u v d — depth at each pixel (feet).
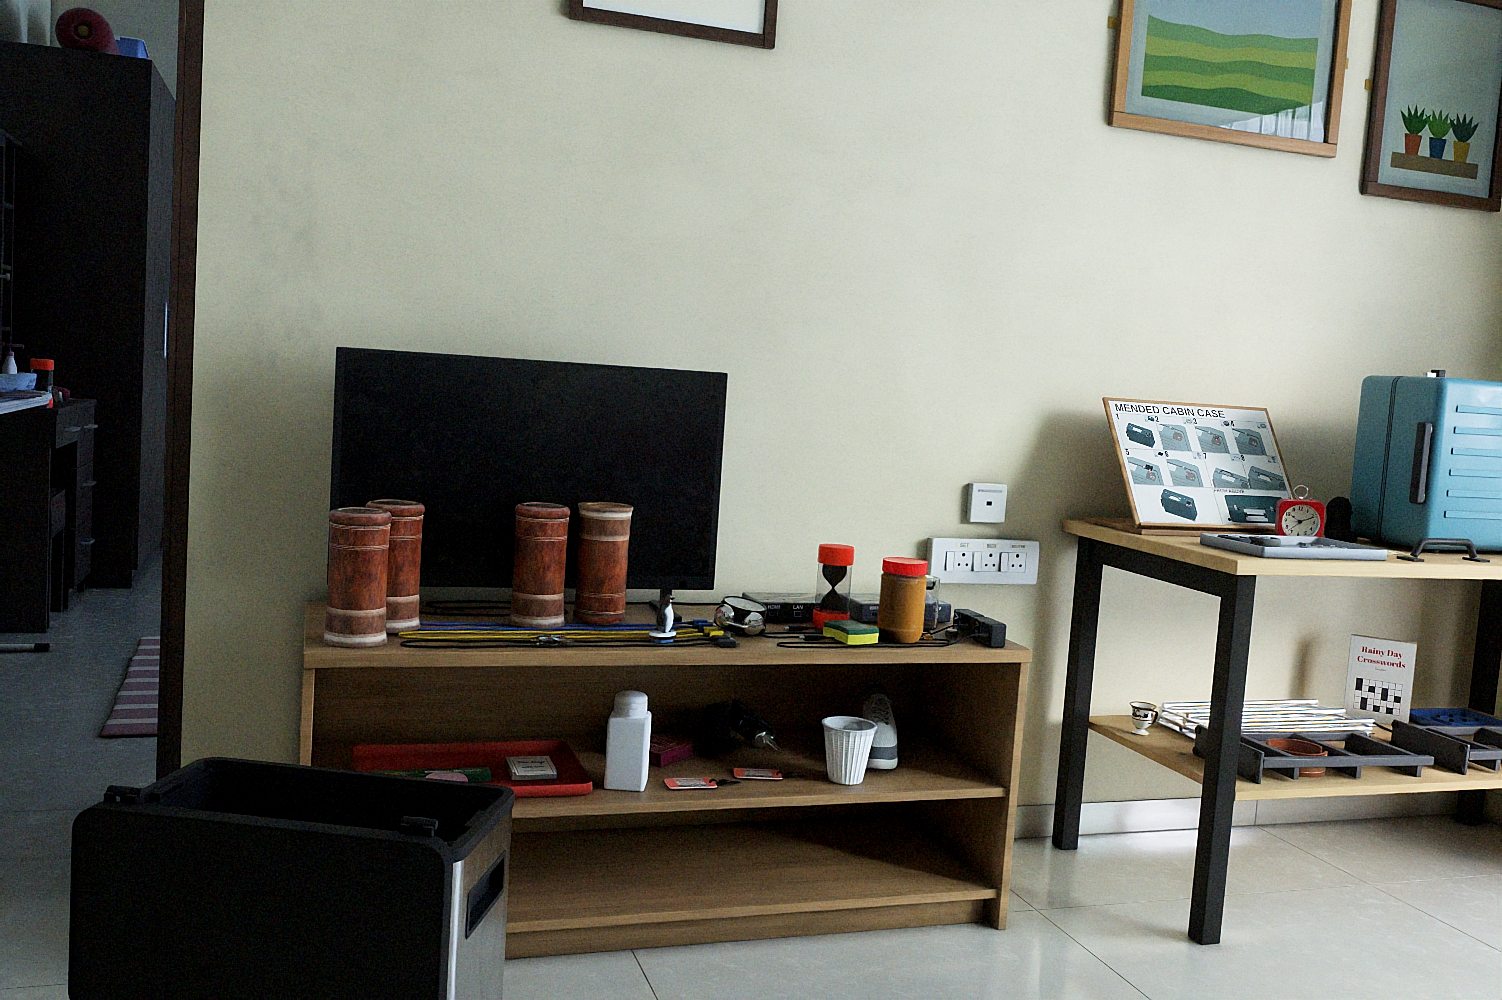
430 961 4.827
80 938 4.977
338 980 4.873
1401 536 9.116
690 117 8.644
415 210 8.157
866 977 7.481
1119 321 9.824
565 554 7.781
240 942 4.905
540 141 8.355
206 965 4.927
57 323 16.814
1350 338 10.511
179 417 7.853
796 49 8.825
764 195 8.857
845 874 8.336
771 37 8.698
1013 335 9.556
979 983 7.501
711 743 8.367
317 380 8.075
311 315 8.027
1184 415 9.646
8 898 7.757
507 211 8.334
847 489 9.264
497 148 8.275
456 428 7.882
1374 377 9.431
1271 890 9.256
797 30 8.814
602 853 8.415
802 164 8.919
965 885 8.287
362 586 6.898
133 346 17.119
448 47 8.122
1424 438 8.868
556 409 8.060
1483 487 9.041
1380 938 8.535
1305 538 8.936
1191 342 10.043
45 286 16.729
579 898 7.684
